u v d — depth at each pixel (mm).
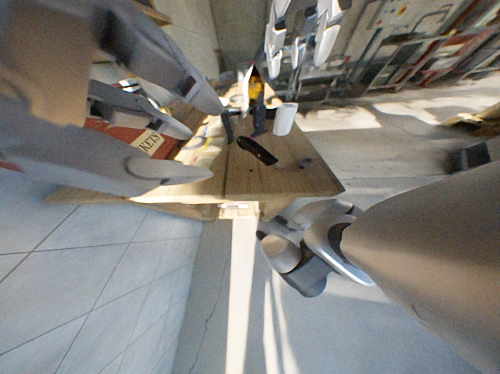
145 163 52
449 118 1544
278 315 598
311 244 214
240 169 224
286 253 244
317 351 517
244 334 571
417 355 484
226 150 273
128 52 53
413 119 1625
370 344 513
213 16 1880
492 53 1801
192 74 75
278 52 213
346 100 2339
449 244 58
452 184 85
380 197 945
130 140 189
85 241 289
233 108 284
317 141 1544
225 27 1982
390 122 1641
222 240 867
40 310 223
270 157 195
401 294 66
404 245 75
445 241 60
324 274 207
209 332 587
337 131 1645
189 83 84
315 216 353
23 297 208
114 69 385
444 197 79
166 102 626
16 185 210
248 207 711
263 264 744
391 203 123
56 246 247
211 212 721
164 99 613
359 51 2249
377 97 2261
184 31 895
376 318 557
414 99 2025
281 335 556
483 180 70
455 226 60
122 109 81
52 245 242
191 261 742
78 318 268
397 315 556
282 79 2393
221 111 109
